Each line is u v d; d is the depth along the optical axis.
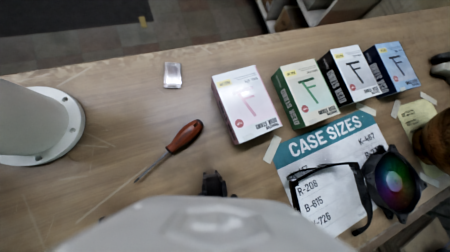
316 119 0.261
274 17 1.396
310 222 0.062
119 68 0.253
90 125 0.227
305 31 0.353
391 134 0.340
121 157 0.226
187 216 0.058
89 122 0.228
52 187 0.203
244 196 0.250
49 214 0.197
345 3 0.840
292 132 0.292
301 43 0.343
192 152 0.248
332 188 0.283
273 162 0.272
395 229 0.292
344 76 0.294
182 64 0.276
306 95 0.267
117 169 0.222
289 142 0.286
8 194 0.193
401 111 0.360
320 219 0.266
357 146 0.314
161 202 0.074
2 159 0.191
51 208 0.199
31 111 0.168
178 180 0.235
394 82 0.319
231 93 0.240
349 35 0.380
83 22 1.165
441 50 0.445
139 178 0.214
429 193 0.326
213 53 0.293
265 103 0.248
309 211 0.266
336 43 0.365
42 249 0.189
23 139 0.168
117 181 0.219
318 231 0.054
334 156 0.299
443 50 0.447
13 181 0.197
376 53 0.333
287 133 0.289
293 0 1.280
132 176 0.224
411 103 0.373
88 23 1.171
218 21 1.417
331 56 0.303
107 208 0.210
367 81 0.304
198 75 0.278
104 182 0.216
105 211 0.209
